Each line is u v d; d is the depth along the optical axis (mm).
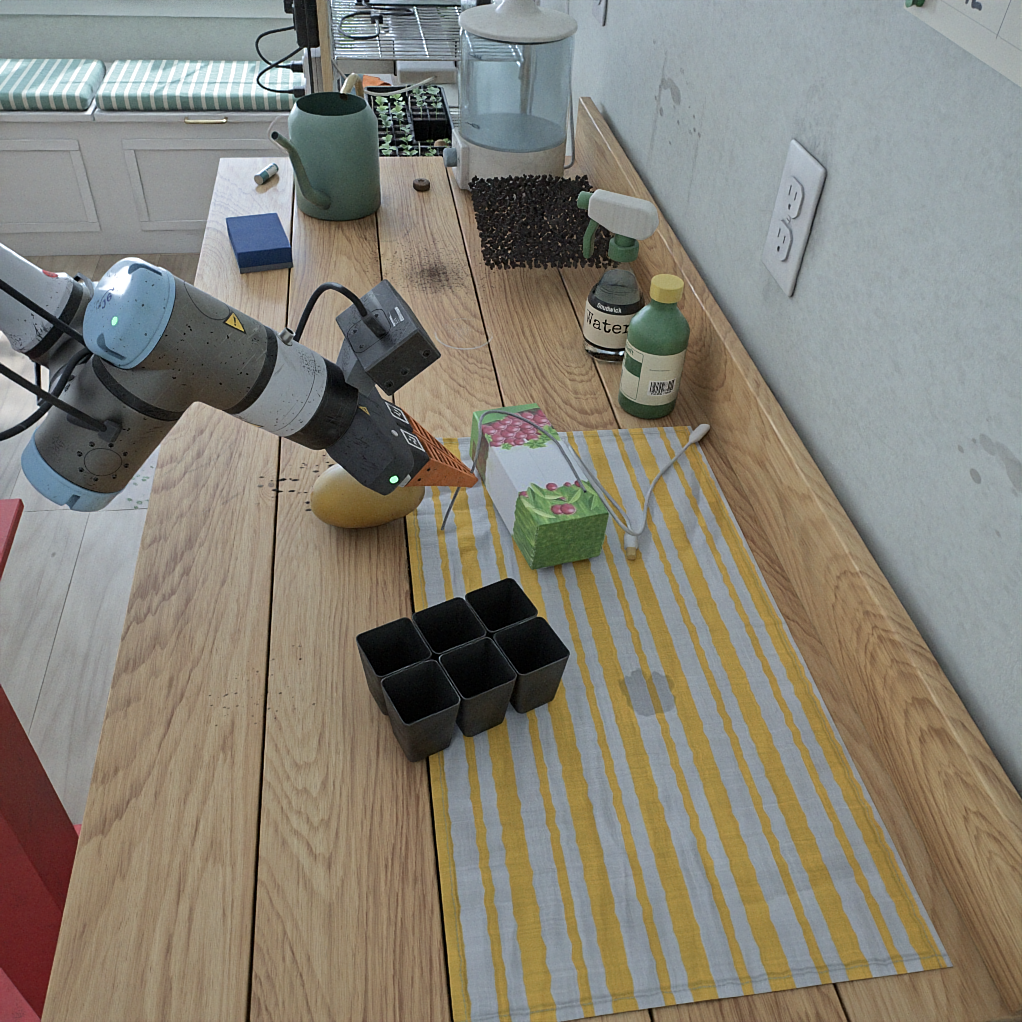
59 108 2618
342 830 599
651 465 894
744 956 551
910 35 626
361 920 557
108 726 647
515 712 672
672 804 623
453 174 1389
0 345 2512
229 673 687
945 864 589
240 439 892
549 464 790
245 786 619
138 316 520
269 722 657
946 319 607
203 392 571
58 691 1692
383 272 1154
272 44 3014
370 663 668
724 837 607
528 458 793
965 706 612
